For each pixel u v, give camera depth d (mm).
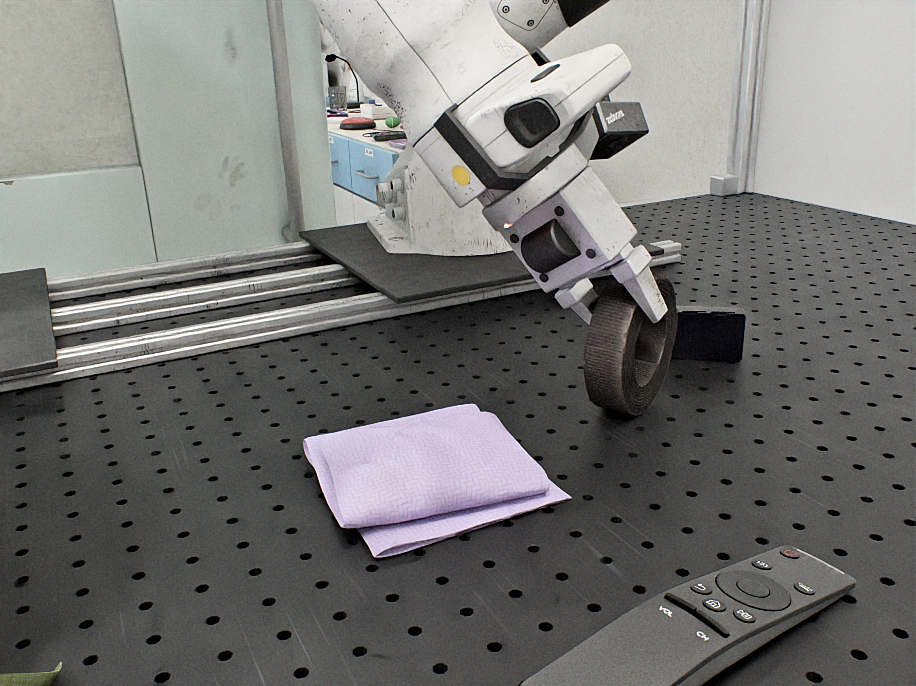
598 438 511
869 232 965
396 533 413
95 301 815
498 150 451
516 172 470
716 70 1871
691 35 1922
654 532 416
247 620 364
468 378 605
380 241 889
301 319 698
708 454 488
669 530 417
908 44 956
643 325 560
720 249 917
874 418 524
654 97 2078
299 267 907
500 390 583
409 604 370
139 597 381
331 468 447
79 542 425
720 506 436
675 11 1955
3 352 614
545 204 481
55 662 343
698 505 437
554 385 588
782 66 1120
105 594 384
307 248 920
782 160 1150
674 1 1952
